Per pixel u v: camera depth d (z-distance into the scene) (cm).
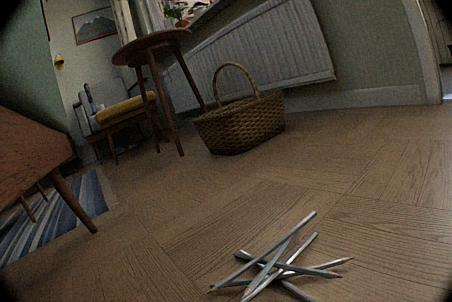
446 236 17.3
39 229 67.7
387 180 34.2
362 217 29.0
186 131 187.7
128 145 204.6
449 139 35.2
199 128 85.4
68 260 41.5
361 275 20.1
